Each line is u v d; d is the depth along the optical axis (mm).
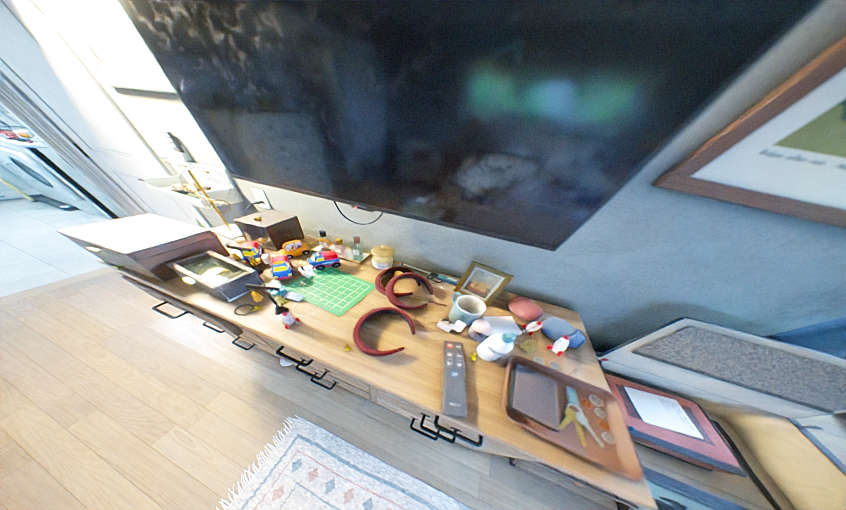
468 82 268
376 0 243
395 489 744
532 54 231
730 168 340
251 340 894
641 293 568
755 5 170
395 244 784
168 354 1061
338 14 263
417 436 886
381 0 241
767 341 442
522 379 430
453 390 397
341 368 424
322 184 502
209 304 525
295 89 353
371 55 283
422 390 404
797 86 263
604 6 194
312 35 289
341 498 711
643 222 450
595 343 777
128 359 1019
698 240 437
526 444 349
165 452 761
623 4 190
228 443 801
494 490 773
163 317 1242
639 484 321
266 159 505
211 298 543
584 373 477
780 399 512
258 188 840
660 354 546
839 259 381
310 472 756
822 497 463
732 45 186
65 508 635
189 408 880
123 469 715
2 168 2196
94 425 802
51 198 2420
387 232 754
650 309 593
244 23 307
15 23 687
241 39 325
